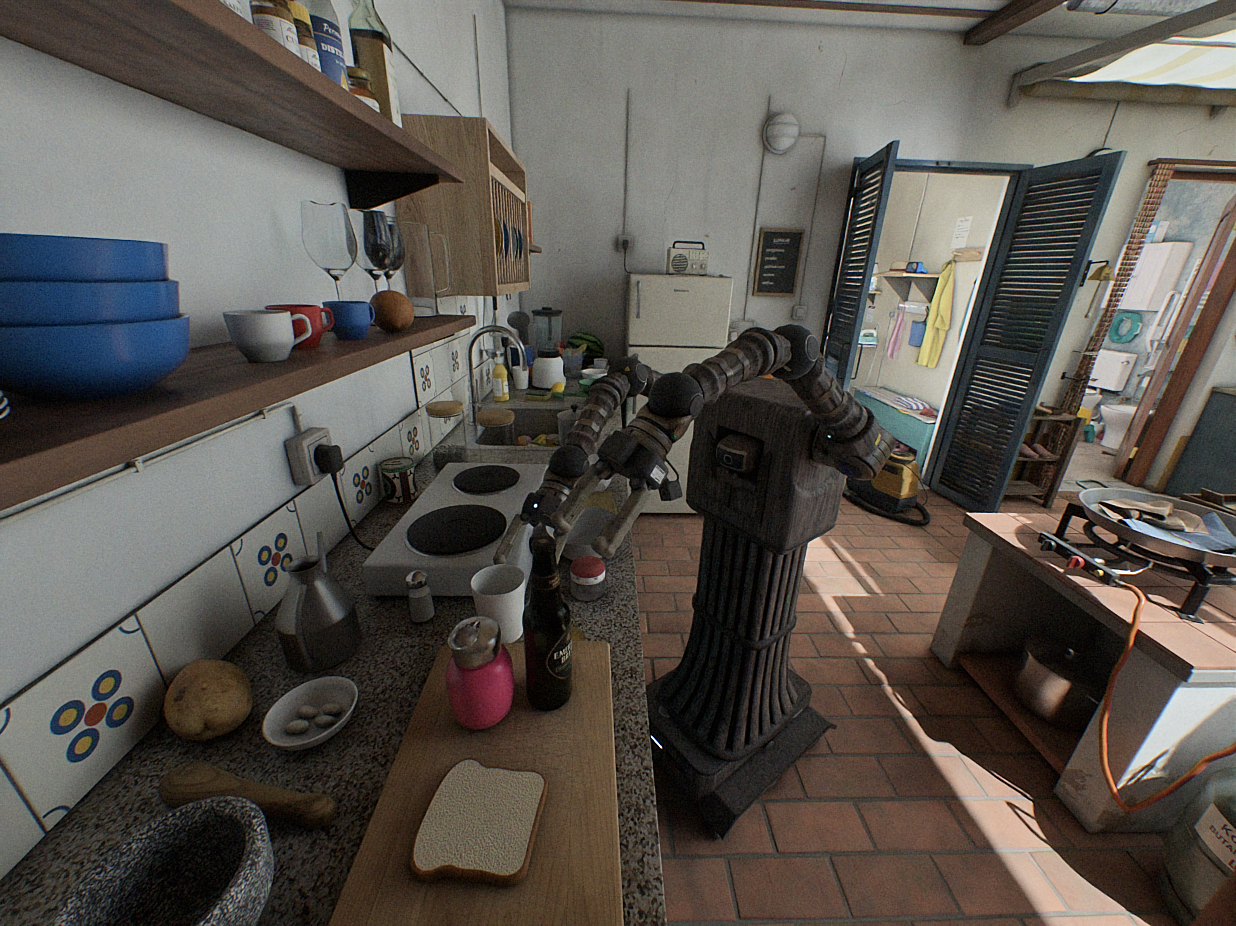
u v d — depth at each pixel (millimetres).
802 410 983
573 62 2544
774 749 1414
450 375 1663
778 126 2609
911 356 4292
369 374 1112
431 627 759
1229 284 3184
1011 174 2854
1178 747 1222
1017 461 3509
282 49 484
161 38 424
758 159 2739
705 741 1336
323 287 927
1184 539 1348
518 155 2693
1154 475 3640
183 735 546
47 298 335
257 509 760
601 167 2728
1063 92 2571
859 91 2634
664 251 2903
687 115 2649
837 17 2444
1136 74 2264
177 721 540
